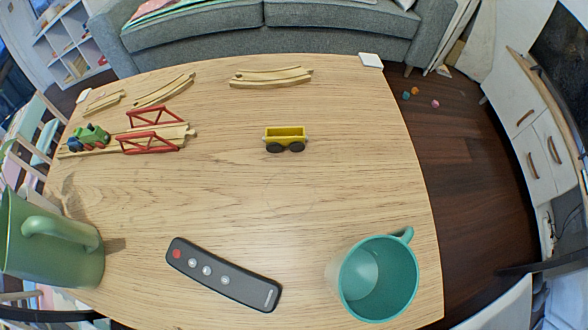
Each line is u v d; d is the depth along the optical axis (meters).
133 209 0.258
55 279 0.110
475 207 0.721
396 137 0.324
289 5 0.685
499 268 0.570
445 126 0.931
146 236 0.241
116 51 0.702
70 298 0.443
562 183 0.367
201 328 0.192
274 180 0.286
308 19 0.747
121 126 0.332
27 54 0.701
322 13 0.718
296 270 0.233
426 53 0.855
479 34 0.856
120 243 0.232
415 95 1.024
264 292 0.205
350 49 0.912
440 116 0.963
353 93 0.367
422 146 0.865
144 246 0.234
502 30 0.794
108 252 0.222
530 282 0.329
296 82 0.367
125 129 0.328
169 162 0.296
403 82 1.070
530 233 0.620
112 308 0.181
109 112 0.352
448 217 0.707
